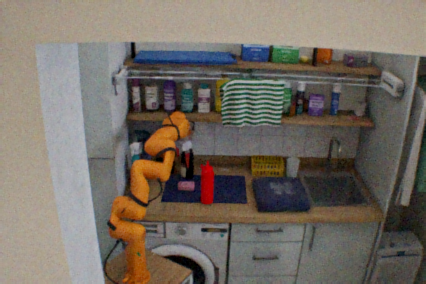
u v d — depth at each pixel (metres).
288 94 2.427
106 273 1.784
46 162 0.381
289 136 2.673
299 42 0.336
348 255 2.357
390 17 0.326
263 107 2.095
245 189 2.444
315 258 2.361
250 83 2.037
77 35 0.333
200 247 2.339
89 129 2.027
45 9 0.323
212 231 2.285
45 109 0.368
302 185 2.405
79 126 0.477
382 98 2.288
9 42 0.333
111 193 2.176
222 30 0.332
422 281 2.515
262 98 2.075
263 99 2.078
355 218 2.199
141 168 1.869
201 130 2.655
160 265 2.033
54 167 0.396
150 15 0.327
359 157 2.656
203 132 2.660
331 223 2.259
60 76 0.405
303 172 2.658
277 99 2.068
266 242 2.307
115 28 0.331
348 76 2.512
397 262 2.451
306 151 2.716
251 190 2.442
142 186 1.816
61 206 0.416
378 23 0.328
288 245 2.318
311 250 2.335
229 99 2.083
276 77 2.518
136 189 1.812
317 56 2.377
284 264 2.375
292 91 2.554
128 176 2.506
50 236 0.416
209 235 2.297
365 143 2.553
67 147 0.435
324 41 0.335
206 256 2.346
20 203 0.400
